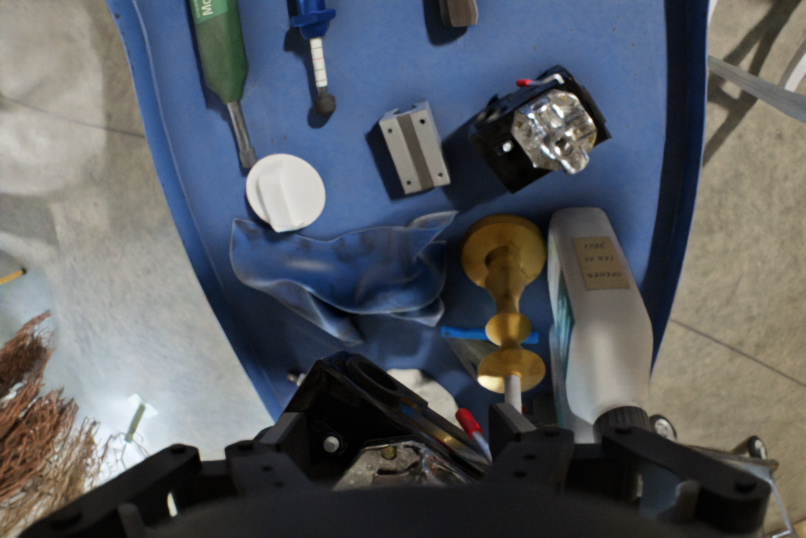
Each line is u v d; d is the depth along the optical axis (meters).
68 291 1.792
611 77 0.333
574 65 0.331
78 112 1.154
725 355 1.718
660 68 0.317
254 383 0.591
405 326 0.539
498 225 0.427
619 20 0.295
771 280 1.433
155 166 0.378
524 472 0.078
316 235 0.465
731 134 1.101
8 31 0.993
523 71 0.341
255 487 0.072
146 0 0.287
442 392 0.607
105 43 1.000
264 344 0.581
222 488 0.100
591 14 0.296
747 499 0.057
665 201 0.404
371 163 0.408
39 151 1.257
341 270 0.462
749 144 1.105
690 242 1.383
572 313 0.331
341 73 0.352
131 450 2.941
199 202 0.444
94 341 2.034
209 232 0.469
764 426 2.094
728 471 0.071
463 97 0.361
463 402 0.625
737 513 0.058
